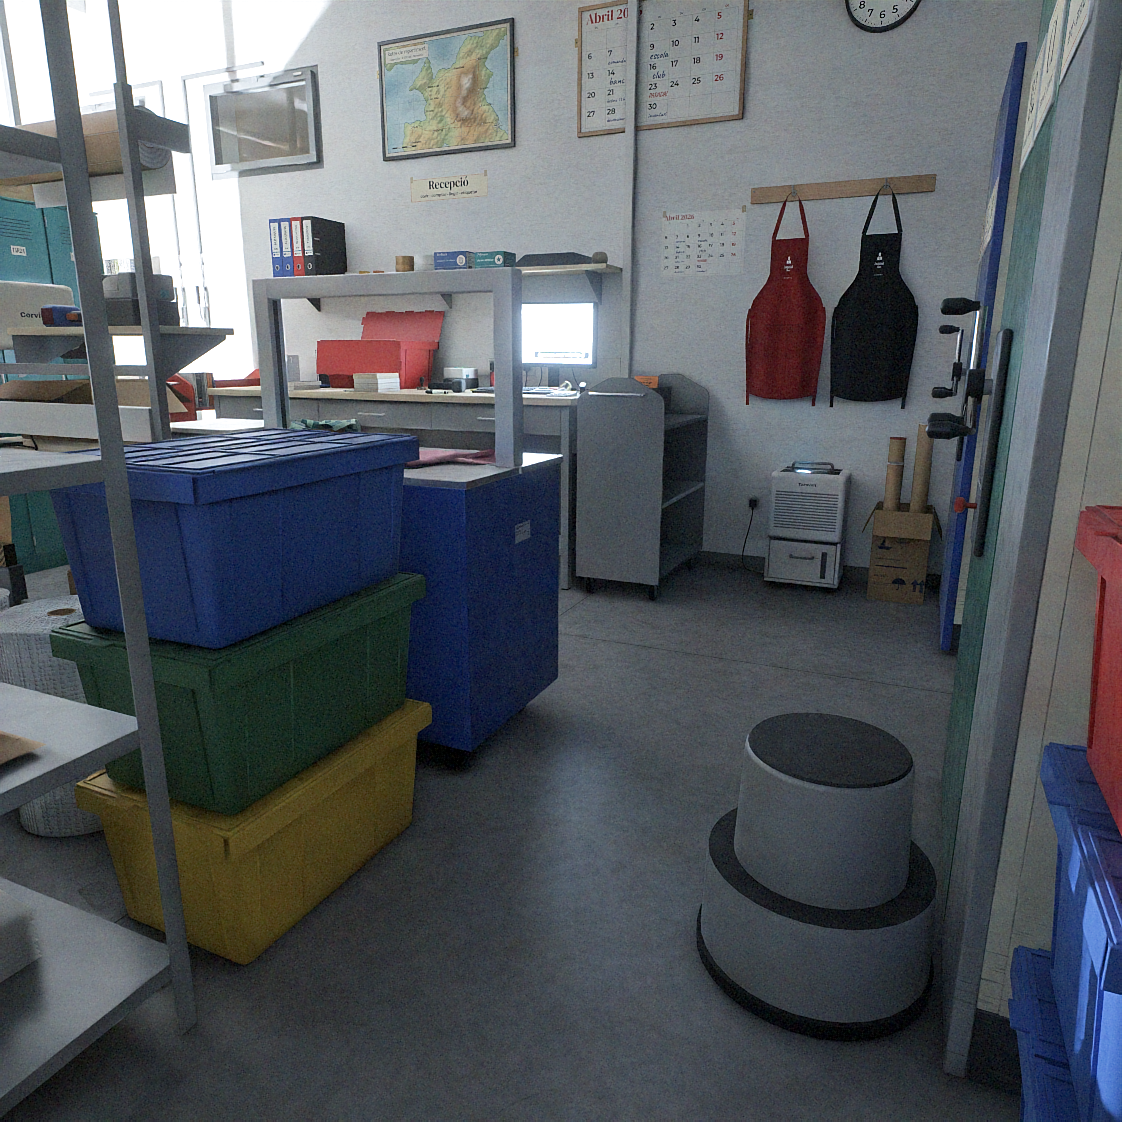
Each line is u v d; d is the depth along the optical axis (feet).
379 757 5.641
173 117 16.899
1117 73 3.005
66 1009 3.964
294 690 4.905
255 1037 4.365
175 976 4.292
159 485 4.088
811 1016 4.363
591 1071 4.165
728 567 14.022
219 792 4.591
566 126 13.582
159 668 4.392
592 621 11.170
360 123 15.148
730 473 13.740
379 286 7.121
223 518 4.237
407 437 5.618
